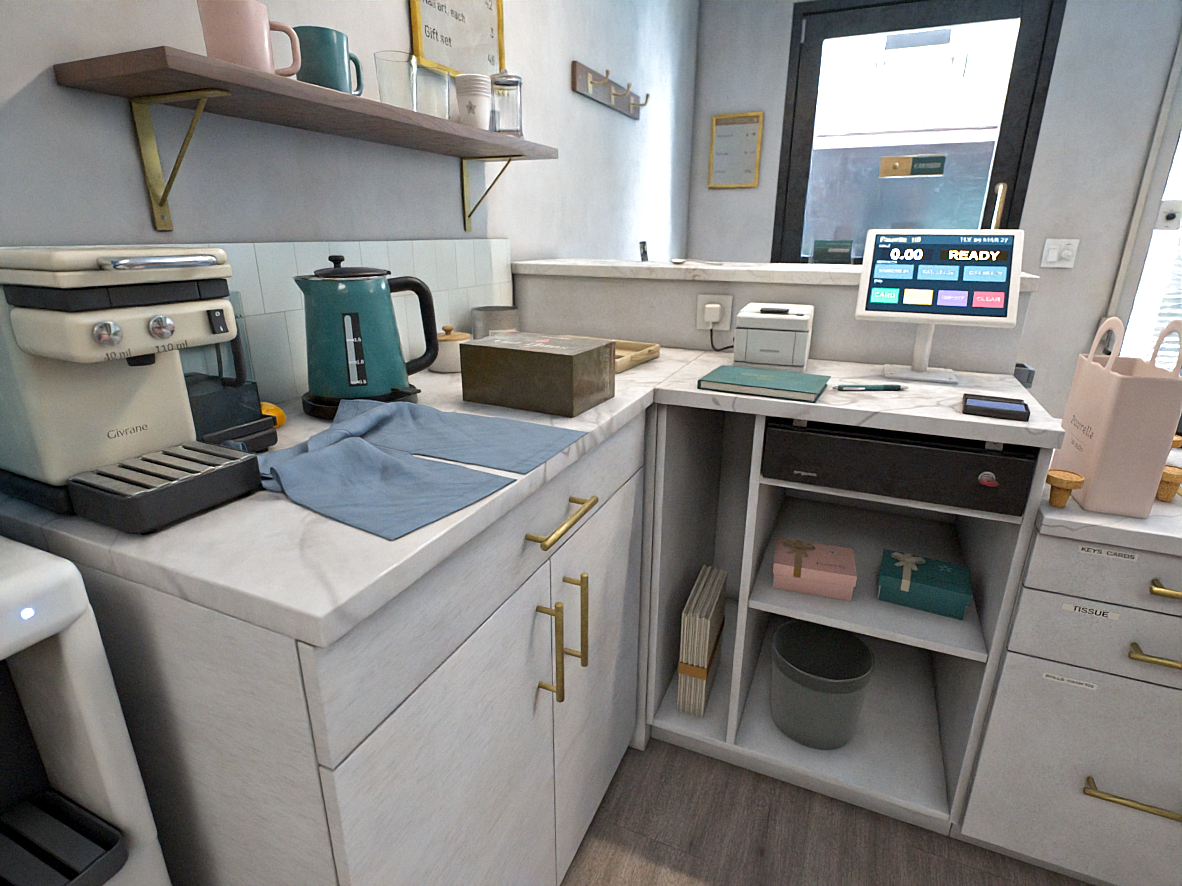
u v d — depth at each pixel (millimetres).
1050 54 2421
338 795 534
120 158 790
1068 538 969
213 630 535
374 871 595
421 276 1331
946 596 1184
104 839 561
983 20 2480
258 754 564
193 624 545
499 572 743
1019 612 1029
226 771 599
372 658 552
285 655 501
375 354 956
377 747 574
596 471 989
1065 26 2381
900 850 1238
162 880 596
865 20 2635
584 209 2039
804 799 1349
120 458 655
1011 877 1187
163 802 678
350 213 1144
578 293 1619
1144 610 957
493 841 823
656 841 1255
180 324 588
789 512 1642
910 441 1039
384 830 601
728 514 1835
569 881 1177
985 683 1104
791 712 1355
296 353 1063
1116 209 2474
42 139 715
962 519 1491
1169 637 952
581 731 1085
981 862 1216
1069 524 950
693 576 1646
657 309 1545
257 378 1000
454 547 621
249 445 786
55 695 531
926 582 1205
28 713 568
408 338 1319
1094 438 975
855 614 1205
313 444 765
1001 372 1285
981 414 988
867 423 1027
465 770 730
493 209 1562
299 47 842
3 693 555
